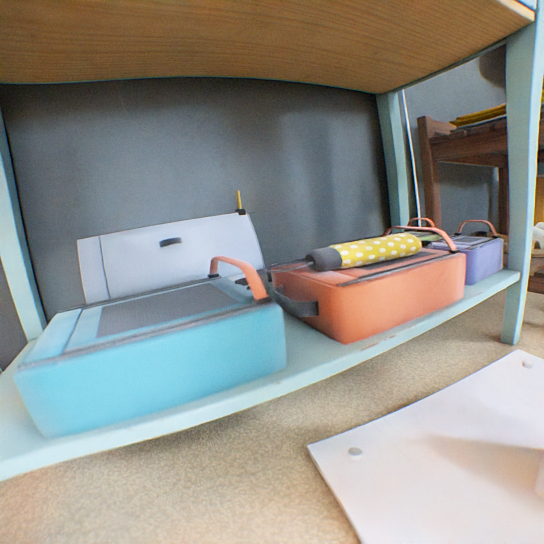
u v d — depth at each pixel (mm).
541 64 400
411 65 514
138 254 450
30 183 457
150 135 537
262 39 404
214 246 497
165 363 245
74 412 212
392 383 508
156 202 568
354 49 452
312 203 717
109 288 423
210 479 348
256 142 631
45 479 342
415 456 323
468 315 721
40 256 488
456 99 905
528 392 379
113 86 485
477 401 391
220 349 267
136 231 462
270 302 297
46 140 455
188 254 479
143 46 370
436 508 249
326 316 354
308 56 476
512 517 226
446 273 386
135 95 507
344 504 277
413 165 764
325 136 700
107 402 225
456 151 683
